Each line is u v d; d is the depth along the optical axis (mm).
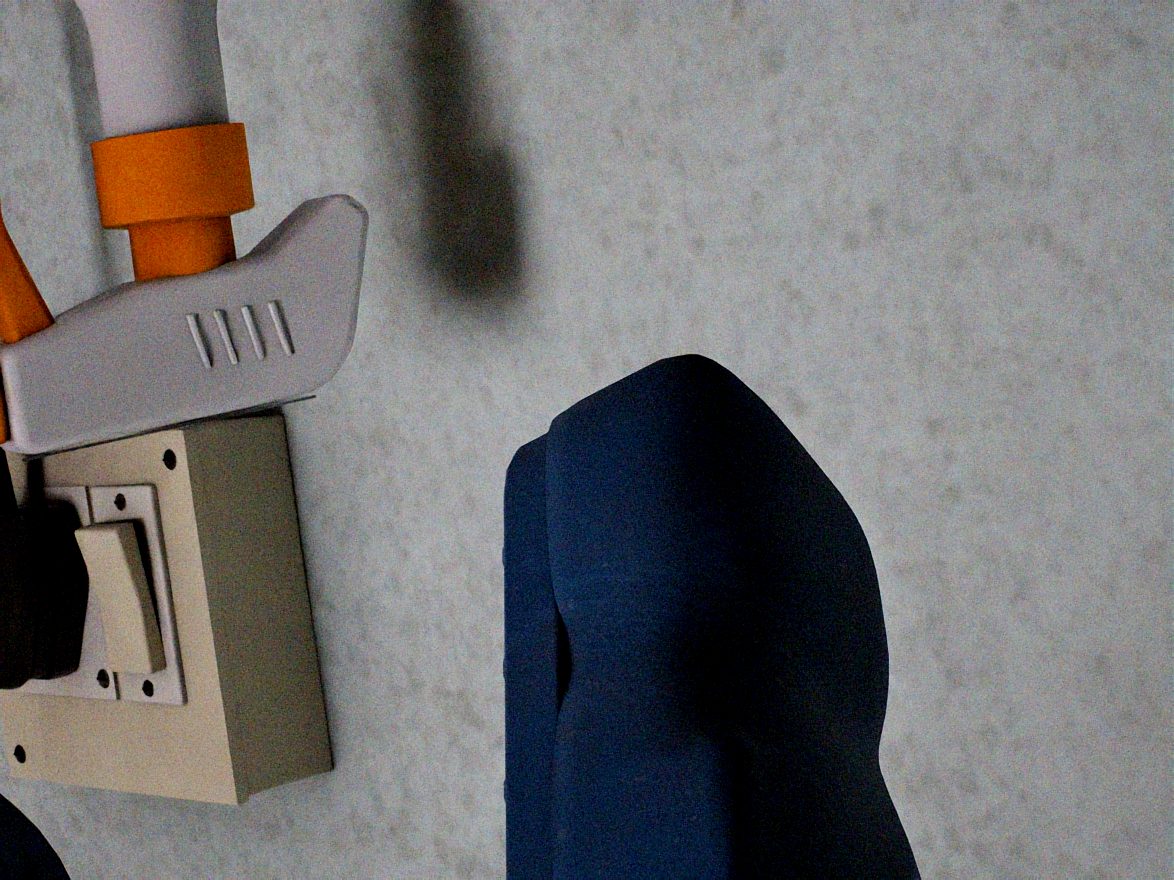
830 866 123
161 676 672
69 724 710
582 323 595
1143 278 488
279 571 673
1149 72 480
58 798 782
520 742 133
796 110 541
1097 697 509
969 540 526
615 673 132
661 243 574
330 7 640
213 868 730
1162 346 487
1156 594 496
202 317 554
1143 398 492
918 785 545
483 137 609
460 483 632
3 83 747
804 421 552
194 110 551
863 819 130
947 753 538
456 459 632
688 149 564
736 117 553
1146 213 485
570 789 127
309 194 656
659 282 576
